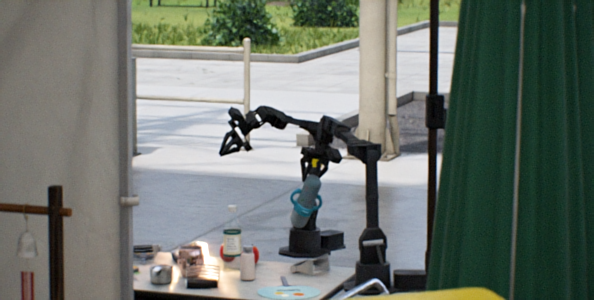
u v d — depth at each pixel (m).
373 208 5.557
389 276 5.553
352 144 5.615
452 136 3.317
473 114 3.155
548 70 3.119
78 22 4.479
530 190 3.123
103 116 4.453
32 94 4.560
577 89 3.146
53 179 4.581
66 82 4.519
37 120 4.567
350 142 5.623
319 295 5.497
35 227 4.611
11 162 4.609
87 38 4.473
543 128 3.128
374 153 5.548
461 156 3.264
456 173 3.273
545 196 3.128
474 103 3.154
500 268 3.149
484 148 3.159
